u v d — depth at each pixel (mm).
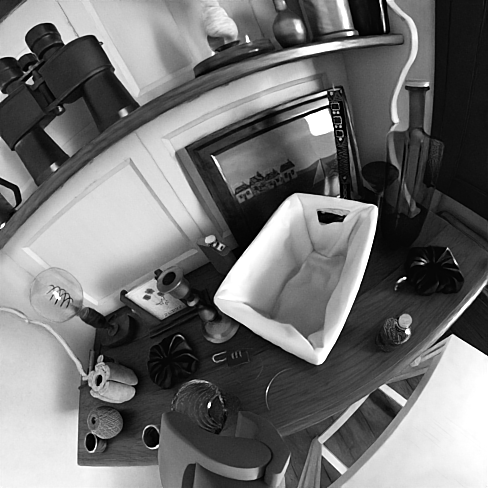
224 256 356
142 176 337
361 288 318
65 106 219
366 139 384
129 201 361
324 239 344
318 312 307
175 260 480
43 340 470
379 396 753
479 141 356
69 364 517
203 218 430
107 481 321
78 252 382
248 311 231
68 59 125
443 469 115
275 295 309
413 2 226
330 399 221
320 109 334
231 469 80
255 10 211
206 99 289
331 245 344
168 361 356
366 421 693
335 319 180
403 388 717
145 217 393
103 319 398
